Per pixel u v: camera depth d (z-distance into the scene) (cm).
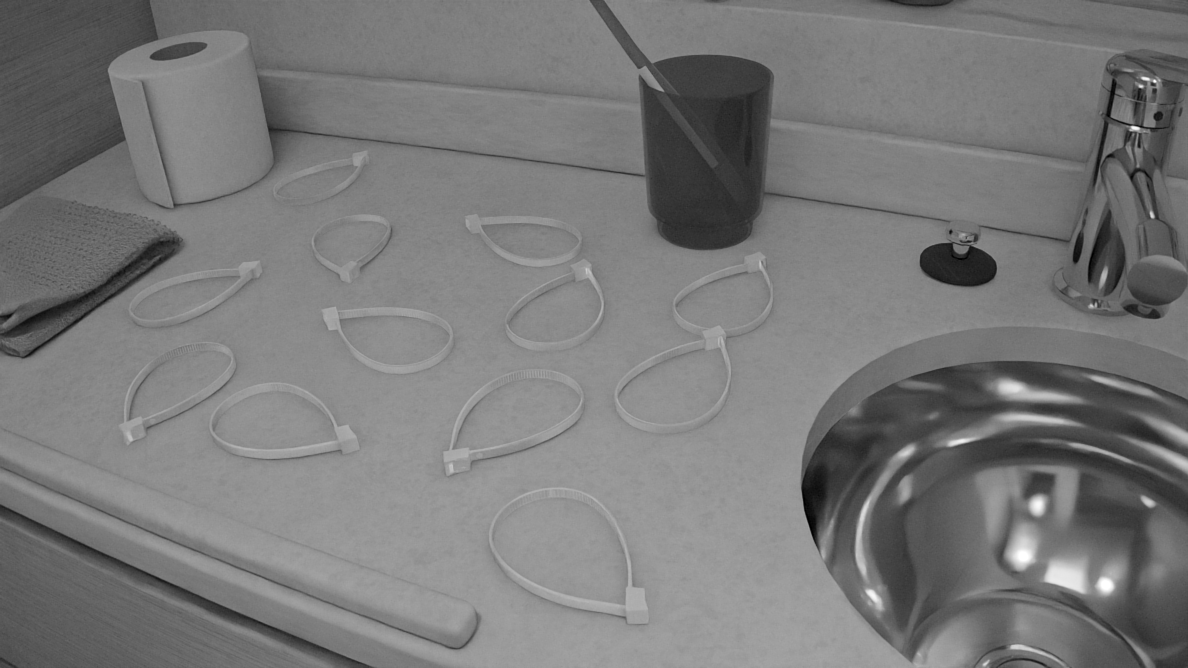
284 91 75.2
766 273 53.8
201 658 44.8
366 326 51.9
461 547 38.0
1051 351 50.4
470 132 70.3
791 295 52.9
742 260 56.4
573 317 51.9
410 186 66.9
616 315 51.9
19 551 48.4
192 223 63.8
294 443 43.7
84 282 53.9
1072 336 49.6
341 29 71.5
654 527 38.6
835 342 49.0
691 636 33.9
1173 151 52.7
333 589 34.7
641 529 38.5
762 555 37.0
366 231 61.4
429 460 42.5
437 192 65.9
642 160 65.9
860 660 32.6
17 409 46.5
